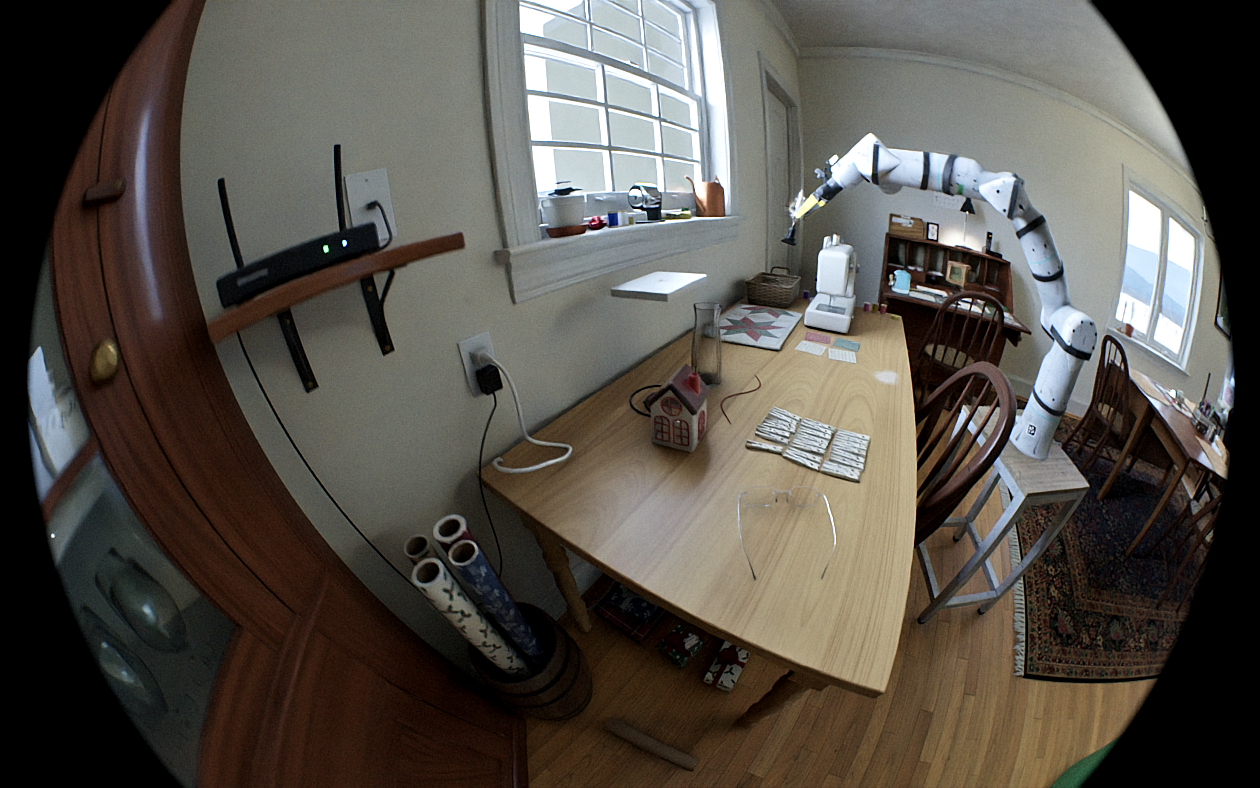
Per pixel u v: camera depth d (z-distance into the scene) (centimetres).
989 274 169.3
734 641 35.4
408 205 44.8
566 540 50.4
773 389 84.4
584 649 95.4
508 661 53.8
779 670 81.6
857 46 145.2
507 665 54.1
